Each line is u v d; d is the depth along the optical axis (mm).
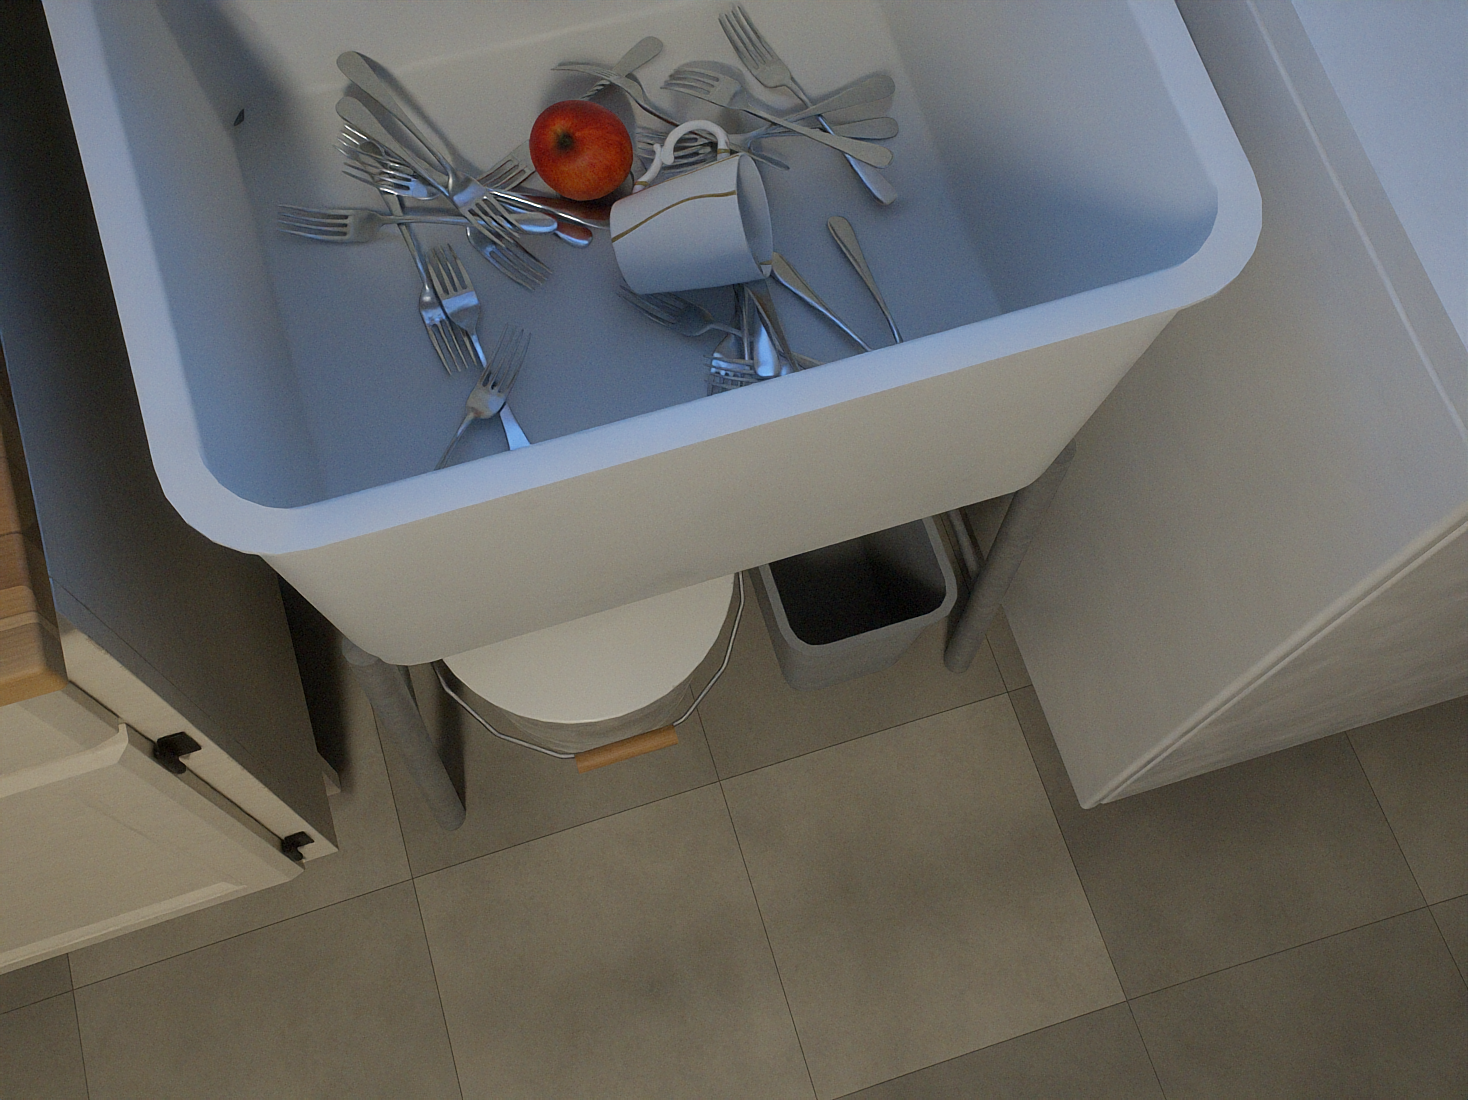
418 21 1241
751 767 1647
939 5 1198
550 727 1475
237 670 1252
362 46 1247
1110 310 869
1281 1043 1580
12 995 1551
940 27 1206
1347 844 1646
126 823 1140
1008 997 1582
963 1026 1571
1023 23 1072
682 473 913
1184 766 1524
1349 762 1674
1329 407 942
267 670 1386
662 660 1403
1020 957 1595
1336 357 920
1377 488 917
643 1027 1559
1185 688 1264
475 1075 1540
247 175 1240
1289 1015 1588
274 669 1422
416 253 1209
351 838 1609
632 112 1275
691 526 1016
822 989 1577
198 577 1204
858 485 1046
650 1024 1560
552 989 1568
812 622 1700
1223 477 1097
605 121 1191
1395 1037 1586
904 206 1256
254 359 1045
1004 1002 1580
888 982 1582
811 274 1233
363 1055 1543
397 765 1634
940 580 1503
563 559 997
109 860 1233
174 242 913
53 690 808
